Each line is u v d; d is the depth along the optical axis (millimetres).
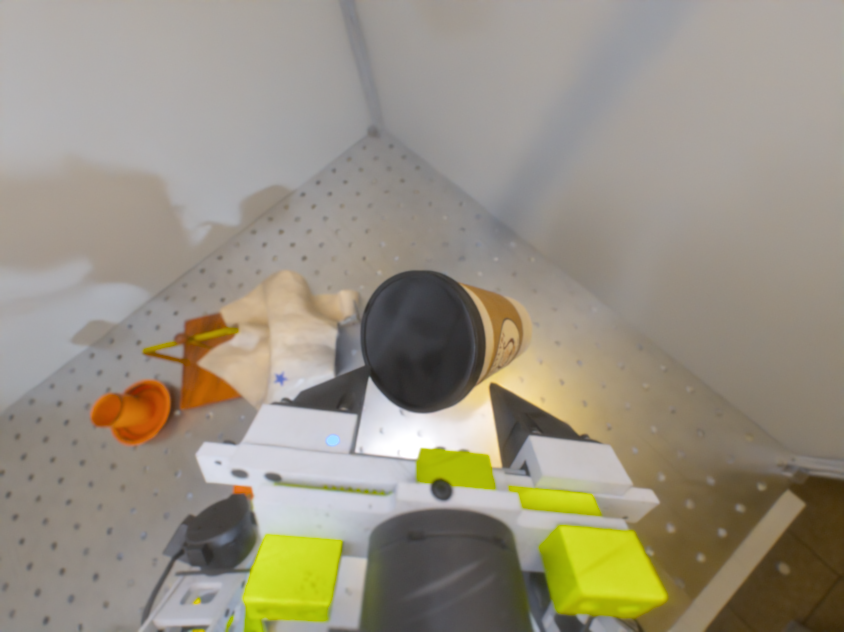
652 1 270
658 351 566
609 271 533
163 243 659
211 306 705
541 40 363
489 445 550
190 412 633
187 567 545
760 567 1030
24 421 670
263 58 552
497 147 538
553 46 357
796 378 404
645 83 314
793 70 237
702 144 312
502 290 637
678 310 476
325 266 703
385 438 574
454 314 181
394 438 572
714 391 535
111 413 598
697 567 465
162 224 632
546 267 641
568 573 103
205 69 511
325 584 109
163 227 637
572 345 587
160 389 643
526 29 367
